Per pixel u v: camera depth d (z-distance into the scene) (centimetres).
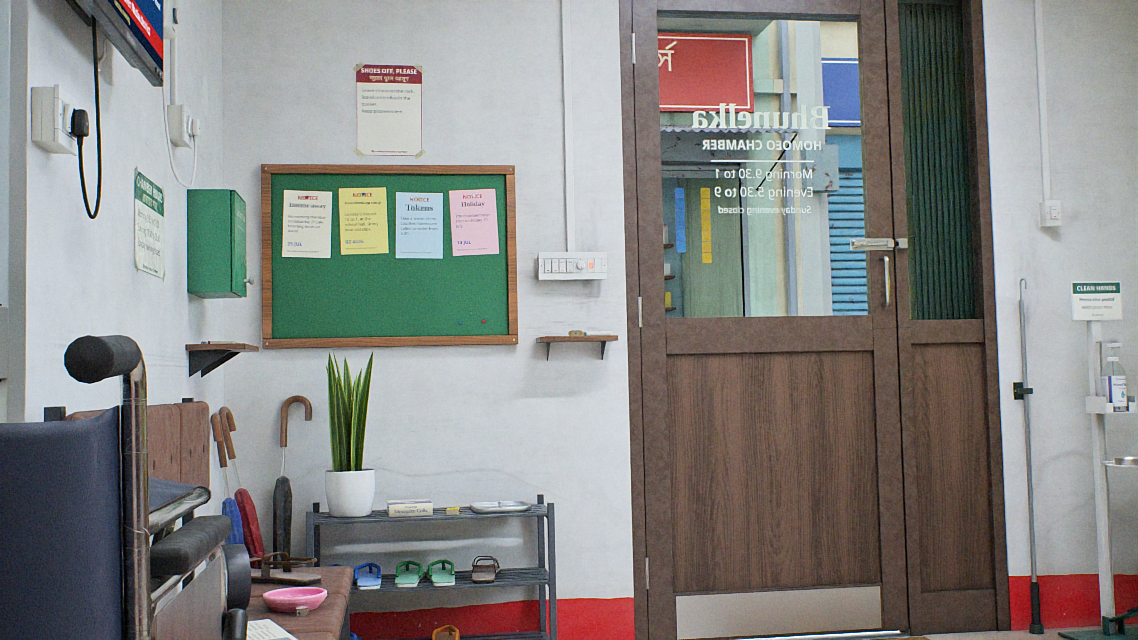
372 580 334.9
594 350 370.4
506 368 365.9
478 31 371.4
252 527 338.5
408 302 360.9
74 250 192.8
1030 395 391.2
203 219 295.9
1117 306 377.3
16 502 78.7
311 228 357.9
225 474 332.1
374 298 359.5
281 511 342.4
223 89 358.5
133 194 236.3
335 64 364.1
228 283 295.8
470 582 336.5
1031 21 399.9
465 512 342.7
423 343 360.0
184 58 295.2
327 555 354.3
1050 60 400.0
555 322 369.1
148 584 96.7
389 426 359.4
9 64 145.3
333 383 340.5
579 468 367.3
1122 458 358.2
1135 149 402.6
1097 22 403.6
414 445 360.2
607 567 366.6
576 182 373.0
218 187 348.1
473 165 365.8
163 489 128.5
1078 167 399.0
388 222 361.6
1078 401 393.6
